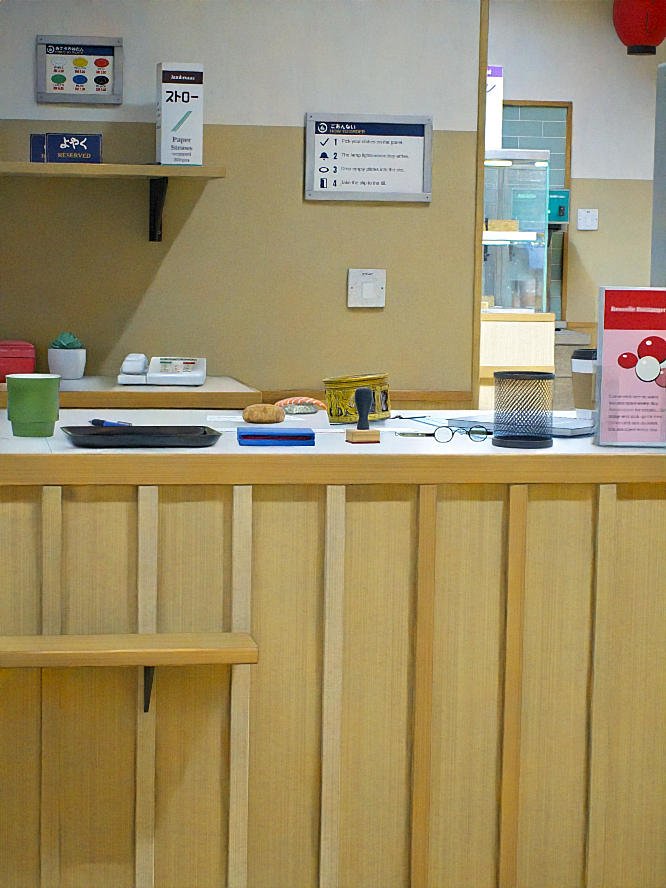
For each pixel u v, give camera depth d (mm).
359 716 2751
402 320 4839
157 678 2700
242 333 4779
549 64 8663
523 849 2808
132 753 2705
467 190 4834
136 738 2694
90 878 2712
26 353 4452
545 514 2766
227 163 4734
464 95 4811
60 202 4680
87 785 2699
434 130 4807
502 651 2775
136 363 4450
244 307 4774
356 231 4800
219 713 2719
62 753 2689
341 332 4818
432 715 2768
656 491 2789
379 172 4790
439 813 2783
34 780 2687
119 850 2715
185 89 4565
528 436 2879
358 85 4767
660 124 3279
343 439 2884
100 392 4284
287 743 2738
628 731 2817
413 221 4820
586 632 2792
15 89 4639
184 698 2709
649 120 8759
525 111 8666
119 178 4697
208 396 4322
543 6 8634
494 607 2767
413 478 2719
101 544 2671
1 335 4688
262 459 2683
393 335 4839
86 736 2692
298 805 2749
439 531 2744
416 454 2717
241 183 4744
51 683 2667
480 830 2795
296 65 4738
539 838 2810
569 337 8151
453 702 2771
